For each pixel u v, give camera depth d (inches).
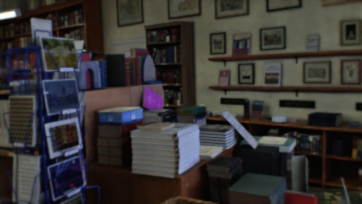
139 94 82.55
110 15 243.41
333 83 151.33
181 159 58.70
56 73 60.94
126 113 65.68
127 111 66.03
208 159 66.43
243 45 176.05
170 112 74.10
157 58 204.52
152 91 86.17
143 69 87.23
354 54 144.77
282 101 166.72
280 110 168.12
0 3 344.99
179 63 193.22
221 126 81.43
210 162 62.45
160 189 58.60
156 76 205.78
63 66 54.13
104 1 246.31
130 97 79.51
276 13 165.47
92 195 65.71
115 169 62.72
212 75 191.97
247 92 178.82
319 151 144.36
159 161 57.80
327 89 149.48
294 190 73.85
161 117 70.50
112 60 79.44
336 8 147.83
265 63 170.19
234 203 54.66
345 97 148.56
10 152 78.27
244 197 53.78
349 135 147.65
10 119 53.01
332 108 152.46
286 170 85.98
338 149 139.95
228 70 184.09
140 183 60.39
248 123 163.85
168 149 56.65
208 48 192.25
